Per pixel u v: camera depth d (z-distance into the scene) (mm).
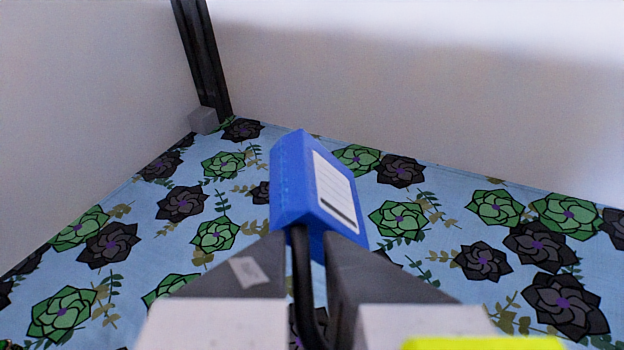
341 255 112
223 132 716
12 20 436
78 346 413
